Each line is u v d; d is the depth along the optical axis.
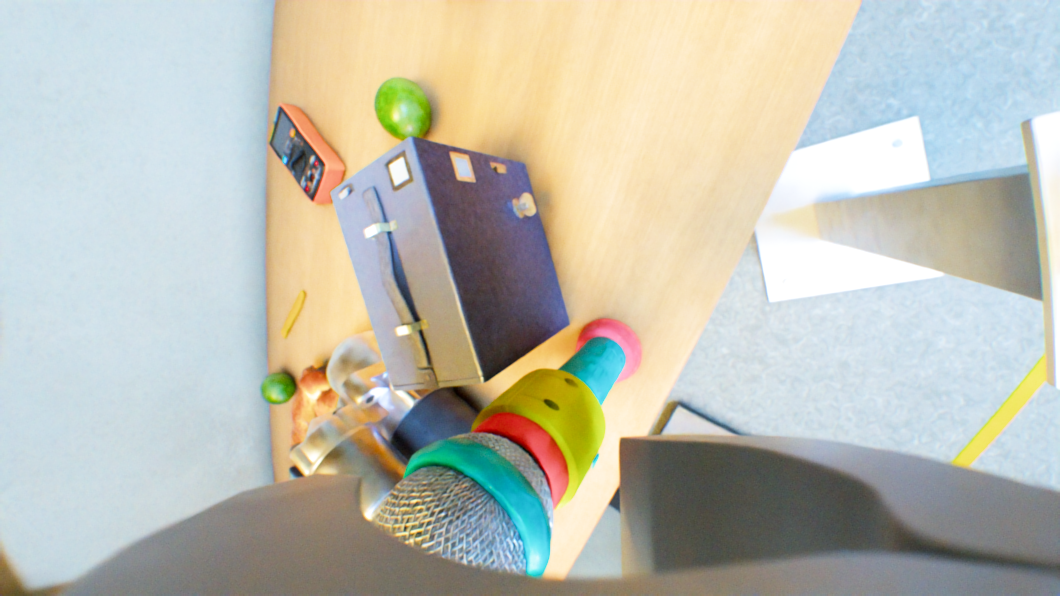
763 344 1.001
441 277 0.204
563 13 0.262
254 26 0.419
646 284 0.279
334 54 0.387
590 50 0.259
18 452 0.372
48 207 0.329
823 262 0.881
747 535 0.055
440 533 0.105
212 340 0.541
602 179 0.277
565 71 0.272
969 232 0.299
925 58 0.704
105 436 0.456
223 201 0.478
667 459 0.072
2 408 0.347
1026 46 0.612
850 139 0.799
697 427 1.083
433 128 0.343
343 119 0.402
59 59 0.291
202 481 0.617
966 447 0.812
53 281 0.354
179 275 0.467
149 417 0.500
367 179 0.216
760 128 0.221
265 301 0.593
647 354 0.291
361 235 0.230
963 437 0.812
